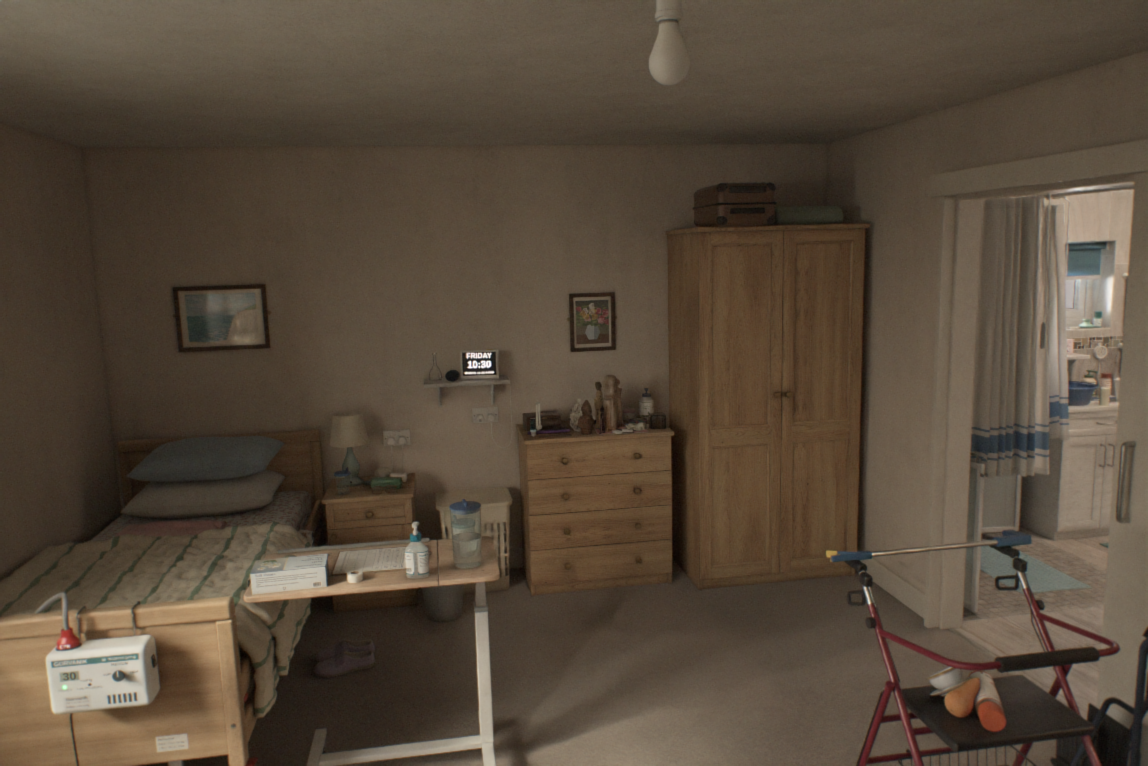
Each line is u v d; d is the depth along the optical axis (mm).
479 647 2885
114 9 1946
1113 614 2833
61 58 2386
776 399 4337
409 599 4340
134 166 4209
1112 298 5248
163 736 2520
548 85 2949
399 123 3686
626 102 3322
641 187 4653
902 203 4065
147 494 3950
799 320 4305
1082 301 5402
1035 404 4038
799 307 4295
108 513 4261
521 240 4584
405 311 4535
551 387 4730
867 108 3621
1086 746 2211
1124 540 2771
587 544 4416
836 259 4291
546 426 4515
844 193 4626
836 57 2635
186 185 4262
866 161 4377
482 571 2722
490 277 4585
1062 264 4635
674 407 4730
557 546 4390
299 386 4497
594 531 4412
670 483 4445
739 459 4360
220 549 3377
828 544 4517
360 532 4215
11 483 3318
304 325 4457
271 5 1947
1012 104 3270
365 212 4426
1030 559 4748
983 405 3938
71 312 3947
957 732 2108
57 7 1919
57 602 2880
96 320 4234
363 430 4378
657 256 4724
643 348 4787
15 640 2409
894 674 2242
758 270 4229
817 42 2436
